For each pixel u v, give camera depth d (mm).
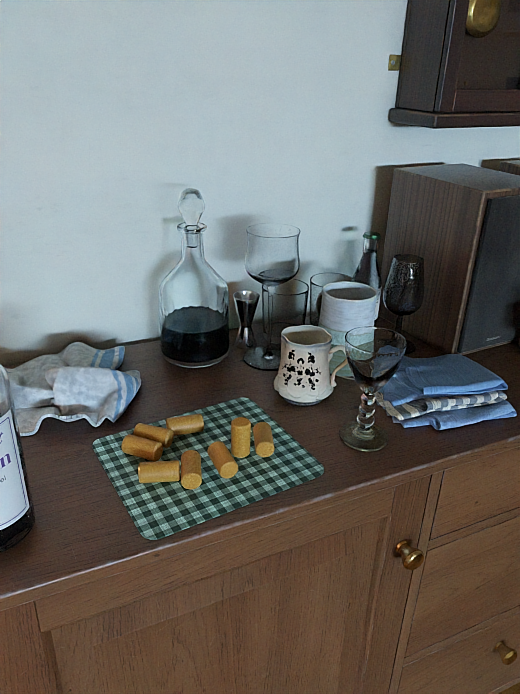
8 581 530
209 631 677
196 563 620
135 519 602
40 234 851
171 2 797
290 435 743
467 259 878
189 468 642
